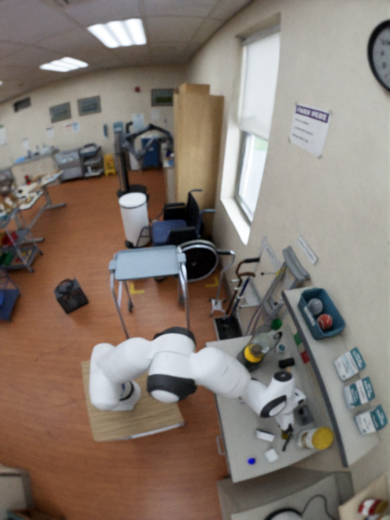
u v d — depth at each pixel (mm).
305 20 417
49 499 595
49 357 1669
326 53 443
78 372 1611
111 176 4956
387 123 350
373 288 529
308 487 425
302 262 967
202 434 1295
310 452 609
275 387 576
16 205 2430
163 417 789
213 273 2597
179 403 1494
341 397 495
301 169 874
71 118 4085
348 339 636
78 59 2038
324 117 623
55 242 2983
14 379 1401
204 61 2160
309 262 908
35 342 1758
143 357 480
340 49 367
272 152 1111
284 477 672
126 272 1440
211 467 1076
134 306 2209
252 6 689
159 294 2342
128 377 496
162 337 535
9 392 1282
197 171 2311
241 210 2152
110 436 691
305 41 507
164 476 1008
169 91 4104
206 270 2422
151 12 927
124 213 2549
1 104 3052
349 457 321
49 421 1201
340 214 672
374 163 458
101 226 3296
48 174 3330
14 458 787
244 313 1867
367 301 555
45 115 3801
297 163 896
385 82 271
